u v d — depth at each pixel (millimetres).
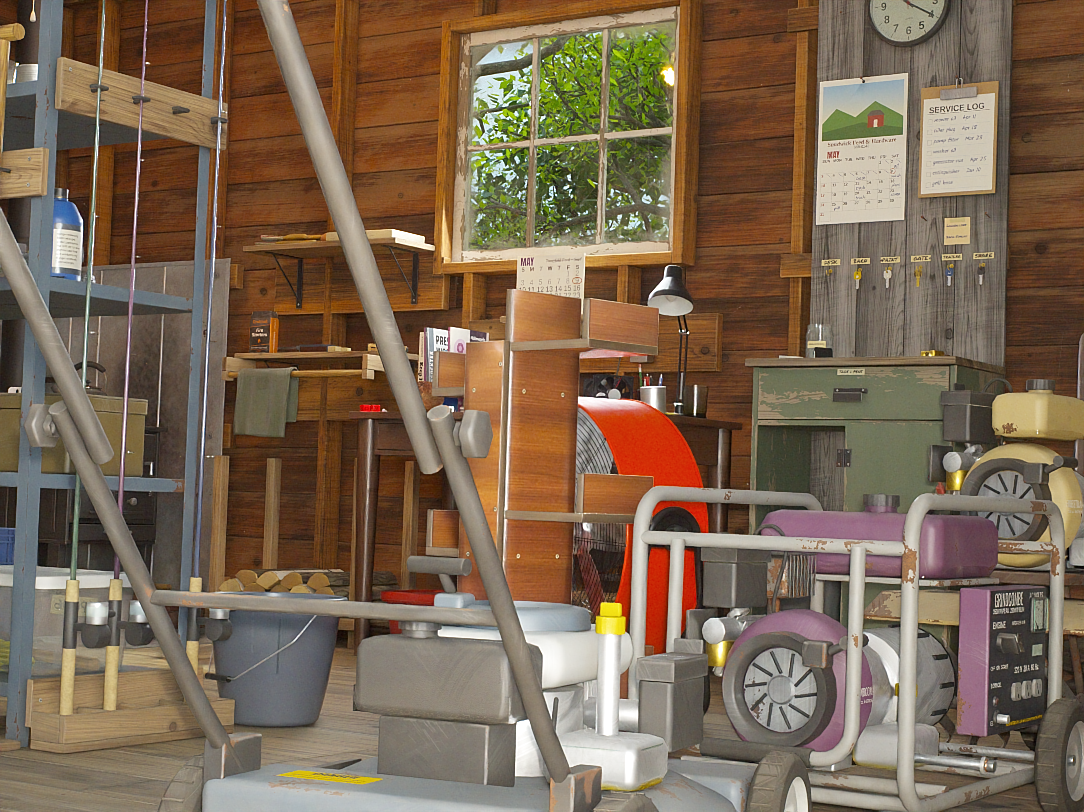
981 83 5342
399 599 5887
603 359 6041
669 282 5532
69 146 4194
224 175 7101
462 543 3245
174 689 3872
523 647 1806
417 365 6564
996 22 5340
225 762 2076
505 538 3197
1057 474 3549
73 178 7583
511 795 2015
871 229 5514
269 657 3967
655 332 3193
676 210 5924
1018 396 3593
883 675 2978
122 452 3706
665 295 5559
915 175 5448
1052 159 5357
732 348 5887
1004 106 5313
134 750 3584
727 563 2927
